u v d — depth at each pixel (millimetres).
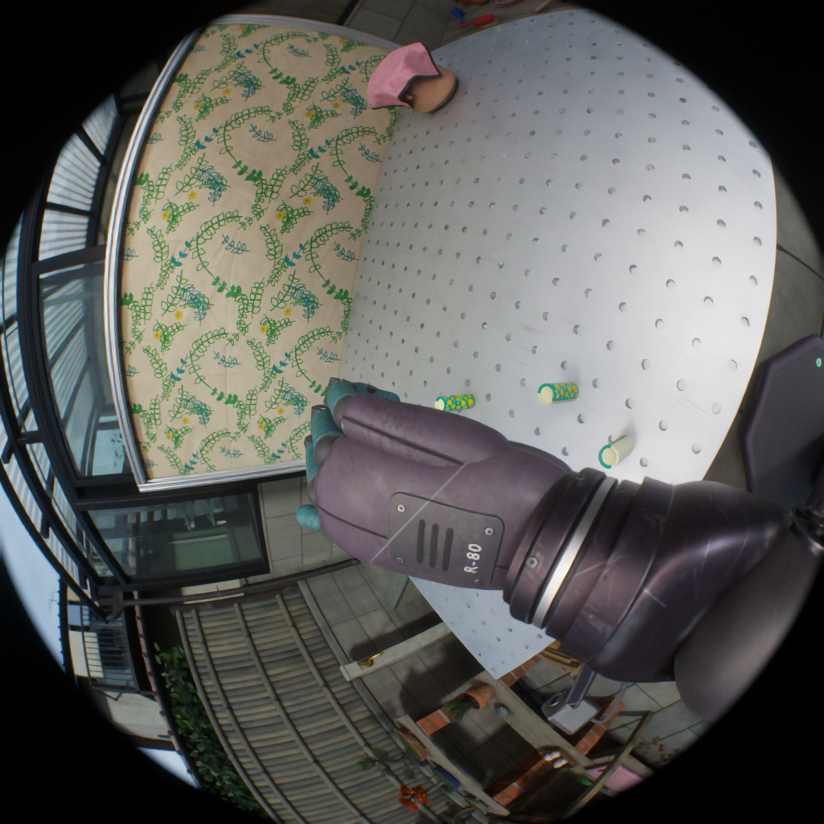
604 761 476
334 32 322
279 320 767
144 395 619
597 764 499
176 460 754
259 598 1622
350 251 777
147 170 350
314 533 1683
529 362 429
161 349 604
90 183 957
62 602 1812
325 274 774
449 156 489
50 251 678
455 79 400
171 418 697
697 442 240
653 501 66
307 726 946
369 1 335
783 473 328
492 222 443
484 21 354
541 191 358
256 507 1356
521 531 91
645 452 297
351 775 701
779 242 311
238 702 930
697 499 56
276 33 257
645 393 294
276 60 332
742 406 578
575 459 380
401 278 660
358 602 1804
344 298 841
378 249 728
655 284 262
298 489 1457
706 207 174
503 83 333
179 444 742
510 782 553
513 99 334
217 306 650
